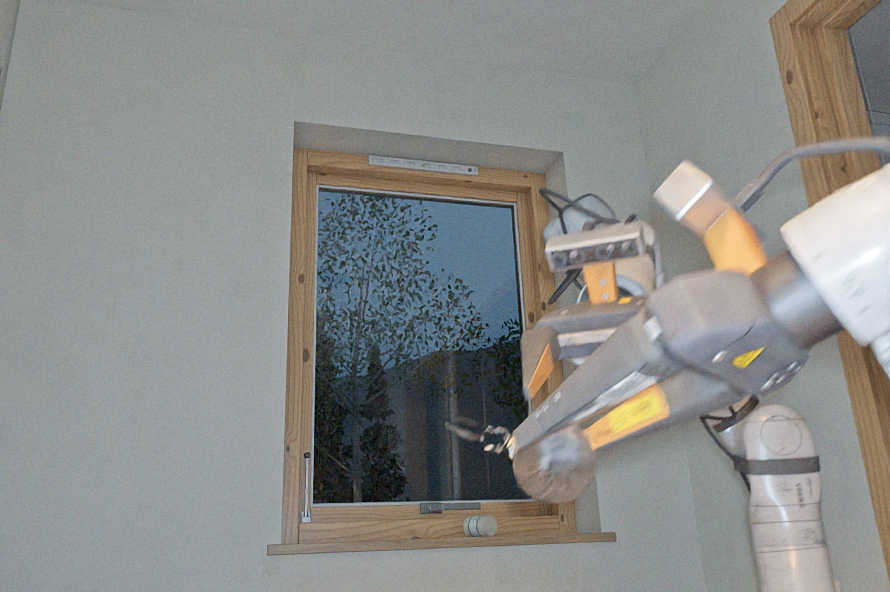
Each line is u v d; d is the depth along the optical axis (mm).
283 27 2092
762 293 392
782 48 1734
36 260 1733
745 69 1884
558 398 434
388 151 2210
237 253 1871
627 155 2318
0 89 1810
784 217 1721
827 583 969
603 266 703
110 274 1769
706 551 1935
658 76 2284
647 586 1889
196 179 1904
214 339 1787
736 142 1904
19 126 1822
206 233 1866
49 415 1636
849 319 365
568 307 722
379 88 2145
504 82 2276
